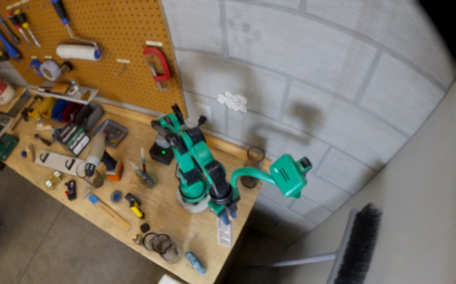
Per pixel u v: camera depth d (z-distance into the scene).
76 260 2.085
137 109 1.166
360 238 0.448
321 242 0.921
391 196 0.424
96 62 0.910
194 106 0.904
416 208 0.295
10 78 1.616
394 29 0.198
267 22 0.411
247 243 1.737
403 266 0.290
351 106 0.450
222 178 0.490
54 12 0.686
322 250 0.863
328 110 0.519
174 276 1.813
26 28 0.848
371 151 0.508
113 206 1.110
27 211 2.443
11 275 2.240
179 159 0.761
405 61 0.232
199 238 0.955
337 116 0.512
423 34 0.146
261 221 1.530
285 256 1.589
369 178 0.594
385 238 0.400
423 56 0.182
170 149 1.050
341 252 0.515
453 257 0.151
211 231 0.950
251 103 0.705
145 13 0.553
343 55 0.351
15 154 1.463
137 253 1.954
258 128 0.794
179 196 0.986
